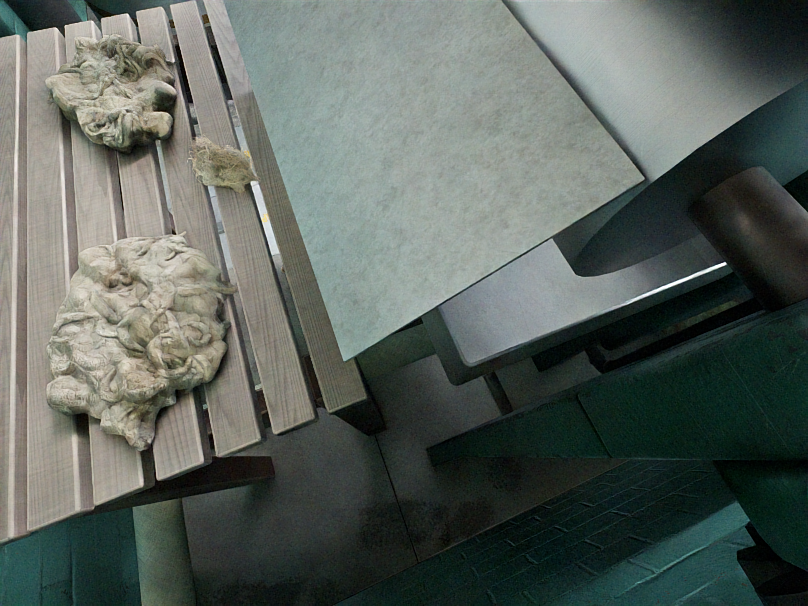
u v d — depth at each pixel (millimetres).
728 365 162
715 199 243
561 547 721
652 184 199
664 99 191
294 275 448
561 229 208
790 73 164
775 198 228
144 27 625
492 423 575
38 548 746
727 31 178
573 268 288
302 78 347
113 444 369
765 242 227
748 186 234
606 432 272
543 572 652
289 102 352
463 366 352
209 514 1037
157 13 641
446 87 262
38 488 352
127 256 422
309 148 328
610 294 487
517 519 1019
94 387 366
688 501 684
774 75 167
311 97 336
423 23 280
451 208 246
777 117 184
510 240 223
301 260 456
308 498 1058
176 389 391
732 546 497
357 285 279
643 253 332
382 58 297
